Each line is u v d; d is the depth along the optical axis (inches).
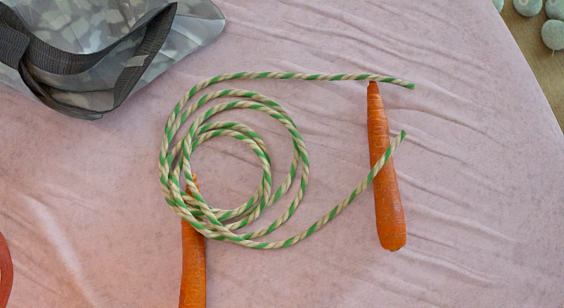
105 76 17.72
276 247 17.00
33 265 17.29
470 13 19.12
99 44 18.23
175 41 17.90
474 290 16.44
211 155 18.10
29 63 17.04
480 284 16.46
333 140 17.99
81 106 17.78
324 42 18.95
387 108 18.26
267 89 18.60
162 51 17.88
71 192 17.89
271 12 19.34
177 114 18.37
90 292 16.84
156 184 17.94
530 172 17.49
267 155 17.76
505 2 43.44
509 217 17.12
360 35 18.97
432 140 17.92
